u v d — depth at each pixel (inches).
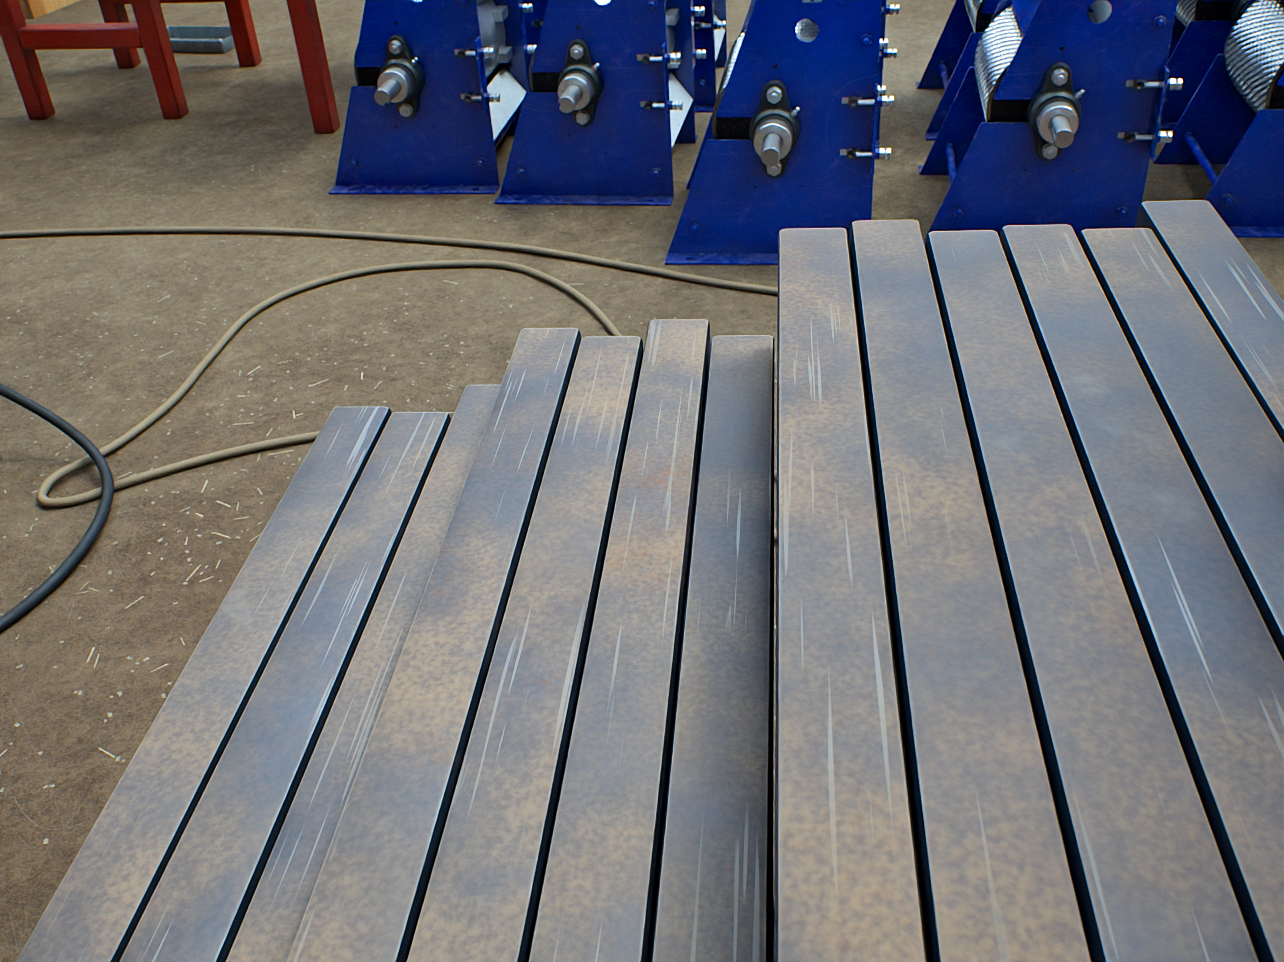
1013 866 10.71
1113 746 11.77
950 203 68.62
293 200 81.10
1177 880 10.49
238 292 69.66
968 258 20.89
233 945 14.96
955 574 14.02
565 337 24.80
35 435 57.77
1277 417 16.41
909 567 14.17
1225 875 10.53
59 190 85.35
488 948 13.23
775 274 67.47
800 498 15.42
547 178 78.08
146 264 73.74
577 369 23.68
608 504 20.01
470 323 64.73
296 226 77.32
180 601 46.80
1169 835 10.88
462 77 76.99
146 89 104.86
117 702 42.40
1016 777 11.52
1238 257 20.39
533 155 77.36
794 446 16.41
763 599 17.73
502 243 72.08
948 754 11.80
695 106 91.86
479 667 16.94
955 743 11.91
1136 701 12.23
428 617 17.84
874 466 16.67
